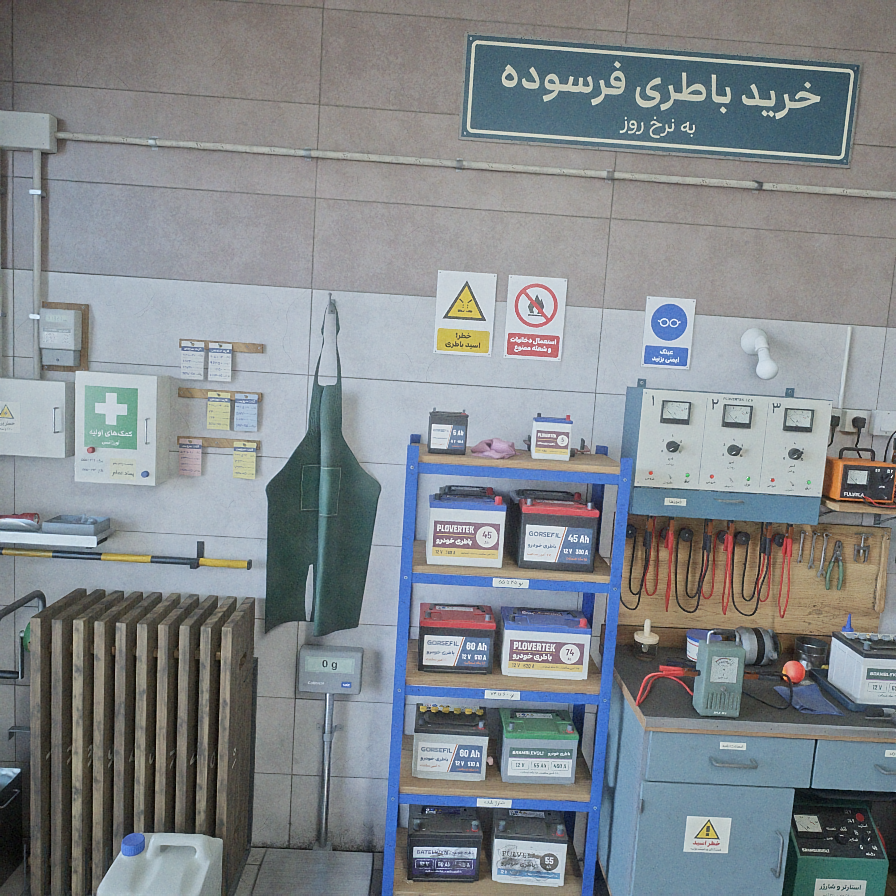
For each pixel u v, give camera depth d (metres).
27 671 2.539
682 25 2.347
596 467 2.167
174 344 2.423
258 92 2.339
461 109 2.353
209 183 2.367
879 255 2.446
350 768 2.608
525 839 2.363
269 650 2.552
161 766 2.247
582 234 2.415
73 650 2.199
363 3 2.316
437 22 2.328
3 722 2.558
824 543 2.528
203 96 2.338
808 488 2.334
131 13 2.303
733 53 2.353
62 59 2.313
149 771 2.288
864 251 2.443
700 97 2.366
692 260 2.432
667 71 2.354
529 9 2.330
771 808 2.075
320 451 2.465
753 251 2.434
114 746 2.237
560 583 2.201
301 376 2.446
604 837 2.411
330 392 2.382
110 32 2.307
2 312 2.398
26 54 2.309
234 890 2.393
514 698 2.238
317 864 2.452
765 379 2.351
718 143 2.384
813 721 2.069
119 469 2.343
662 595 2.546
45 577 2.503
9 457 2.452
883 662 2.171
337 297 2.418
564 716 2.439
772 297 2.453
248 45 2.322
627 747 2.218
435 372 2.455
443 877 2.367
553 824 2.434
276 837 2.631
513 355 2.450
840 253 2.442
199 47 2.319
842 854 2.231
